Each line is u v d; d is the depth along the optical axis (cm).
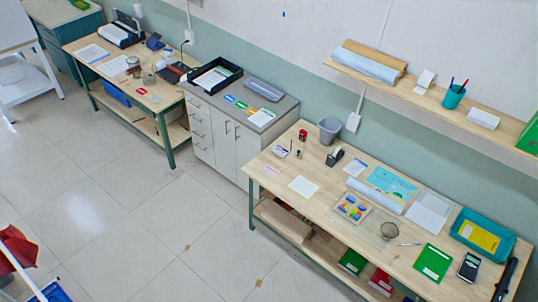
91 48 327.5
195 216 299.0
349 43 200.0
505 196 199.9
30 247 204.2
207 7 273.6
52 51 387.5
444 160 212.6
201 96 261.8
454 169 211.6
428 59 184.9
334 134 240.7
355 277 241.9
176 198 310.7
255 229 291.9
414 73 194.2
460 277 188.6
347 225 209.1
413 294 193.1
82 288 257.4
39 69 431.9
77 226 290.6
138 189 316.4
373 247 200.2
